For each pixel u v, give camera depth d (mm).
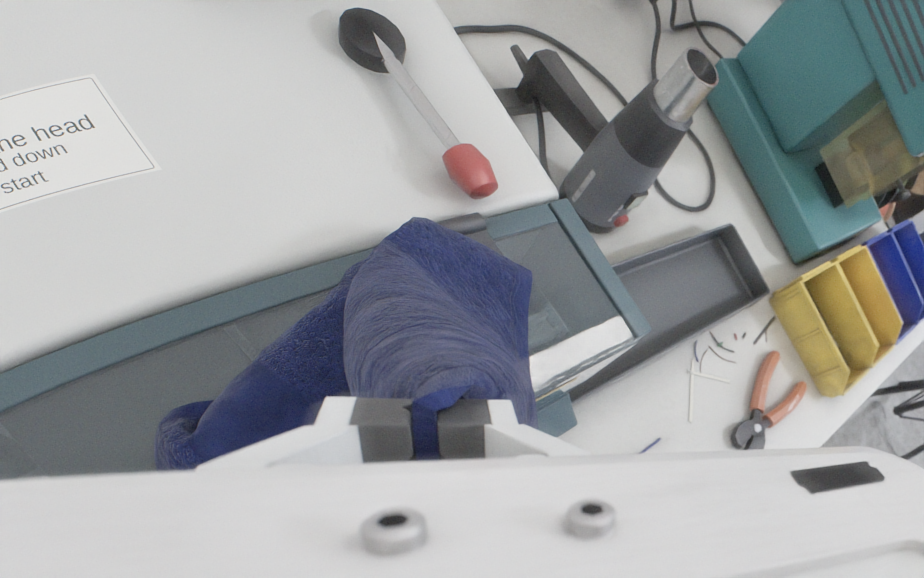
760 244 767
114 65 159
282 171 199
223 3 185
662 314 617
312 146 207
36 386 142
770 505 83
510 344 244
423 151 241
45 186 145
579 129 485
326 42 213
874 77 614
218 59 184
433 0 251
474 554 55
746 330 721
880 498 98
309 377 187
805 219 751
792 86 668
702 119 714
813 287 825
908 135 625
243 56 190
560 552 60
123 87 161
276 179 197
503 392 120
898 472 112
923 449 2420
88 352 152
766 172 734
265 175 194
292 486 56
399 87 235
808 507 86
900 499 100
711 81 419
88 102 153
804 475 96
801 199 748
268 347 183
